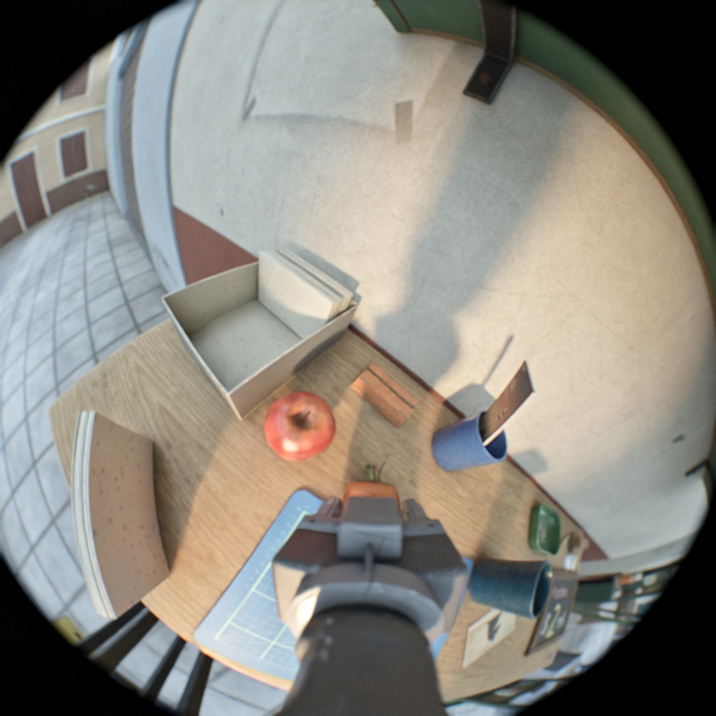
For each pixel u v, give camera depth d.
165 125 0.198
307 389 0.246
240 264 0.416
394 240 0.213
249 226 0.331
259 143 0.197
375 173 0.170
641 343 0.067
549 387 0.184
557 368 0.166
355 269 0.270
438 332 0.253
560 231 0.098
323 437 0.154
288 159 0.202
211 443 0.167
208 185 0.313
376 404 0.254
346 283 0.294
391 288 0.257
